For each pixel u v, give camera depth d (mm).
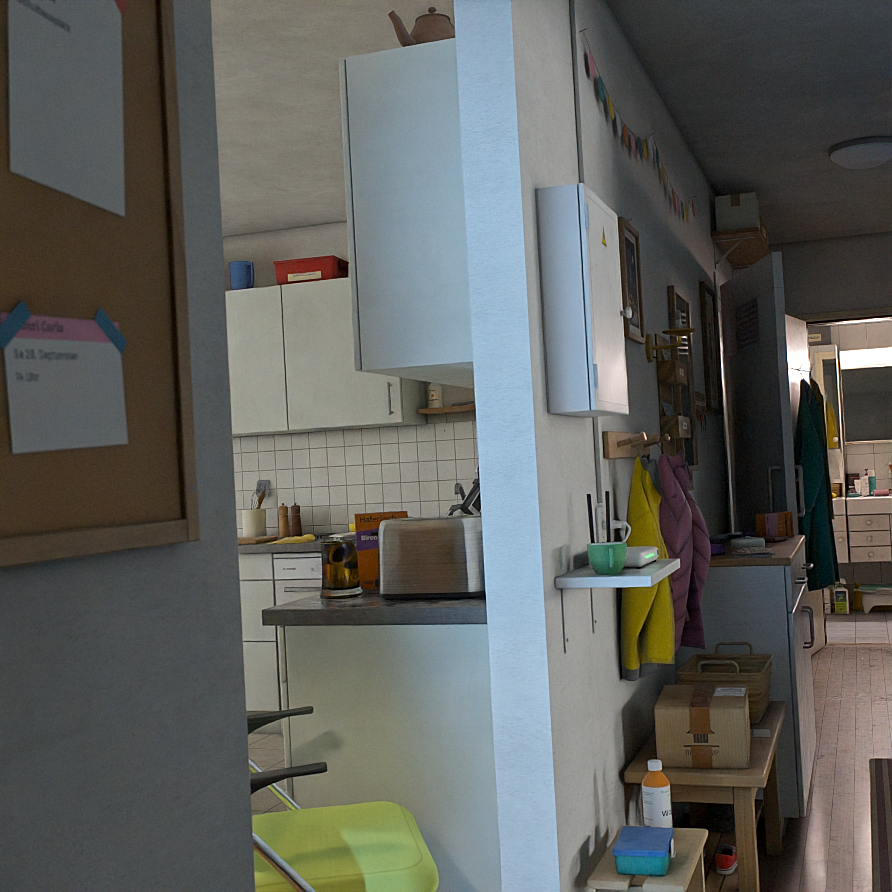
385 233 2675
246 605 5625
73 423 954
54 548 915
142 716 1041
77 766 953
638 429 3464
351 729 2701
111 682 1002
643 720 3275
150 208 1080
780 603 3743
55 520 928
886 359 8909
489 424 2385
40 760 911
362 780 2692
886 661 6678
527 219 2398
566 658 2493
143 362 1055
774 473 4927
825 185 5858
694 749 2900
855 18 3602
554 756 2355
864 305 7268
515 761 2366
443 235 2630
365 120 2692
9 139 900
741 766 2872
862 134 4941
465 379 3124
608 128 3291
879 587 8578
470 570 2766
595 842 2646
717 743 2887
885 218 6790
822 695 5849
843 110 4575
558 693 2413
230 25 3390
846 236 7299
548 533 2412
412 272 2654
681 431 3863
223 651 1178
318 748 2728
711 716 2891
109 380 1003
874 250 7250
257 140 4553
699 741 2898
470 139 2399
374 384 5659
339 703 2711
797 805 3726
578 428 2724
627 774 2906
